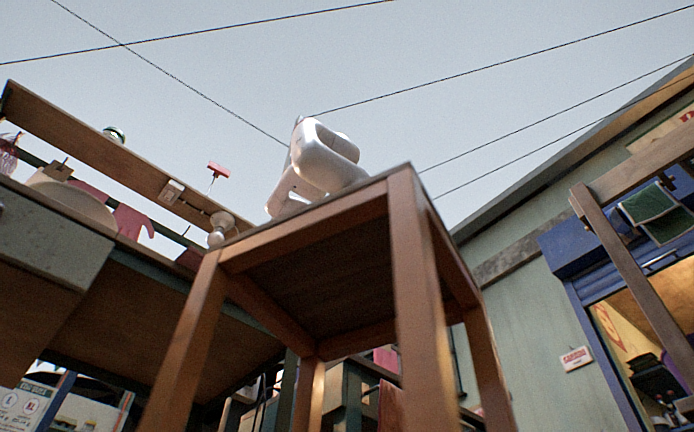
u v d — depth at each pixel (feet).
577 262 8.612
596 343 7.736
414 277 1.395
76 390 14.588
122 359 3.397
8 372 2.792
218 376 3.546
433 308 1.293
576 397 7.785
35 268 2.158
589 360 7.892
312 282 2.345
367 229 2.090
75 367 3.355
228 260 2.084
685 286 11.021
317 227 1.939
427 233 1.634
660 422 7.173
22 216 2.256
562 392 8.026
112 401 15.383
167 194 4.771
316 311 2.511
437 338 1.209
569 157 10.449
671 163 3.432
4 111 4.245
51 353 3.300
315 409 2.394
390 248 2.171
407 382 1.146
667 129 9.167
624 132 10.498
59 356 3.324
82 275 2.293
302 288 2.379
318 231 1.954
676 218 3.508
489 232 11.861
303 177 2.815
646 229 3.645
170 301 2.913
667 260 7.522
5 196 2.256
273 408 3.760
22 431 8.481
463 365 10.138
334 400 3.163
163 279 2.660
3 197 2.247
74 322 3.084
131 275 2.746
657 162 3.507
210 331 1.891
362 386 3.343
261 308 2.323
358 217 1.898
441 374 1.118
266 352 3.302
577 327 8.472
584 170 10.421
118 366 3.466
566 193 10.480
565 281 8.897
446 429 1.010
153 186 4.828
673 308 11.612
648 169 3.537
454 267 2.098
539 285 9.685
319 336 2.674
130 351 3.321
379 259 2.223
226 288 2.094
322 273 2.297
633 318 11.918
